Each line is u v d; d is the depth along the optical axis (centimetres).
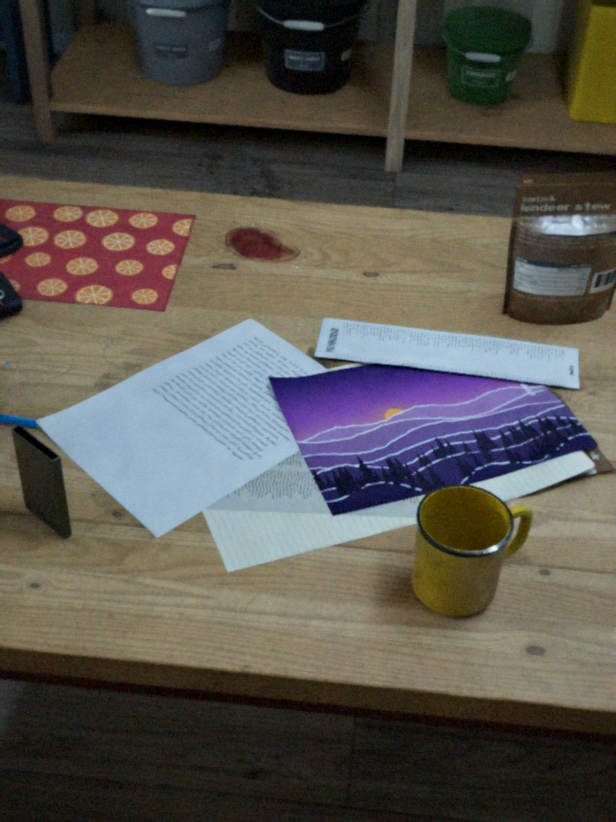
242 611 105.1
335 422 124.4
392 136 307.4
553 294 136.3
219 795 172.9
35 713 182.5
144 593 106.3
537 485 117.8
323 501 115.7
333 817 170.8
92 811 170.3
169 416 124.3
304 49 309.1
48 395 126.7
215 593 106.6
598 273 135.2
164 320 137.6
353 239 152.2
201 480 117.2
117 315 138.0
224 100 316.0
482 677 100.5
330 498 115.9
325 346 134.6
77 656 101.2
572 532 113.8
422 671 100.8
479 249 151.4
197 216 155.2
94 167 310.8
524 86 328.6
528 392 129.2
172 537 111.6
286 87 319.6
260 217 155.5
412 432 123.7
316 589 107.3
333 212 157.1
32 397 126.3
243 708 184.4
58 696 185.0
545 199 130.7
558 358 134.4
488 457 121.1
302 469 119.0
